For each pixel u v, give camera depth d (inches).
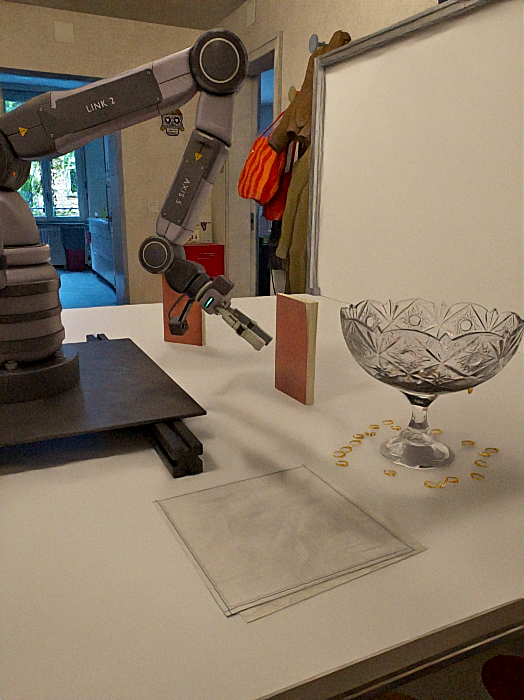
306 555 21.90
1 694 15.92
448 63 56.67
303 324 36.99
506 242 52.37
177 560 21.66
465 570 21.34
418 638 18.10
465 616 19.01
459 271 57.87
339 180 75.52
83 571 21.00
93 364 40.43
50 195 381.03
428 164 60.39
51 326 34.26
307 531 23.48
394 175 65.45
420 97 60.55
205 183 33.00
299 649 17.50
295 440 32.54
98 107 31.25
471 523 24.43
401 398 39.74
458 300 58.38
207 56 30.72
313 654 17.32
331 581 20.52
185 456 27.84
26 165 33.62
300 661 17.06
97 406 32.29
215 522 24.05
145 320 64.26
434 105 58.84
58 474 28.28
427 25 58.20
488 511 25.40
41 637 17.91
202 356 49.77
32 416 30.73
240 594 19.72
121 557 21.82
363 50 67.75
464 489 27.29
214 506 25.29
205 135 32.20
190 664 16.91
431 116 59.36
